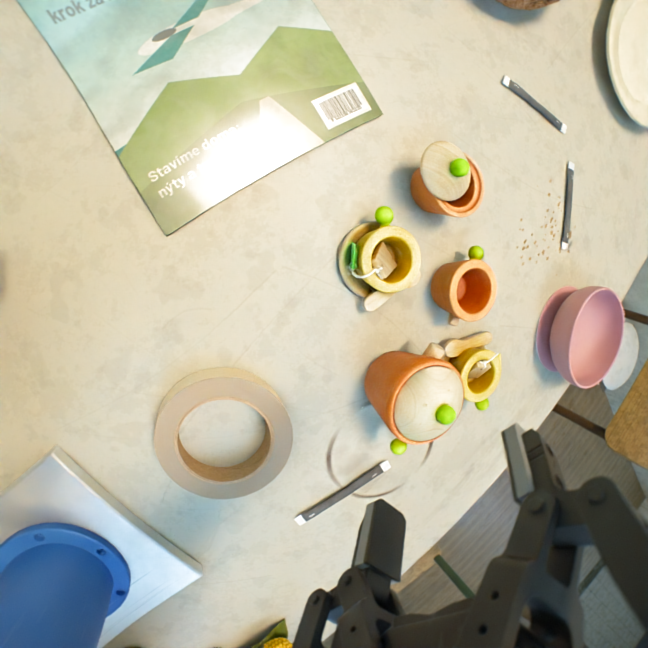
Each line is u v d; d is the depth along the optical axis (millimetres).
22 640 190
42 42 216
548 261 404
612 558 69
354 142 309
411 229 340
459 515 435
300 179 301
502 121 352
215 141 270
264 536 351
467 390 349
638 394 622
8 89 215
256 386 295
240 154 278
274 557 360
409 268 305
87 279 262
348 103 295
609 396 1688
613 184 428
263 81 271
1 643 187
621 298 472
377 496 383
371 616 108
